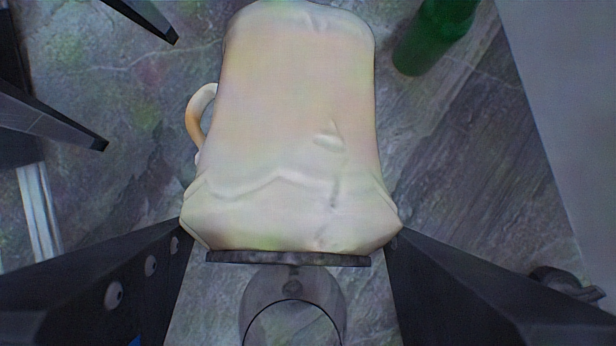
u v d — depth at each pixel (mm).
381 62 447
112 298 80
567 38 369
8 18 412
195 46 443
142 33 442
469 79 448
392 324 419
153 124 432
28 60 435
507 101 447
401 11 454
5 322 59
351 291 421
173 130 432
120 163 427
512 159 440
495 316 70
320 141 107
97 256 90
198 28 445
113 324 84
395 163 436
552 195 438
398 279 132
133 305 94
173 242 122
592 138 372
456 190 435
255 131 112
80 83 435
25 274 76
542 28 397
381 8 454
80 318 70
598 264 410
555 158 429
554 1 373
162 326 117
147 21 137
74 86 434
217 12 447
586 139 380
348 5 453
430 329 101
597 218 394
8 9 415
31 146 400
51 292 68
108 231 420
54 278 75
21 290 68
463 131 442
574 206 421
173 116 434
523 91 449
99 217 421
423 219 431
